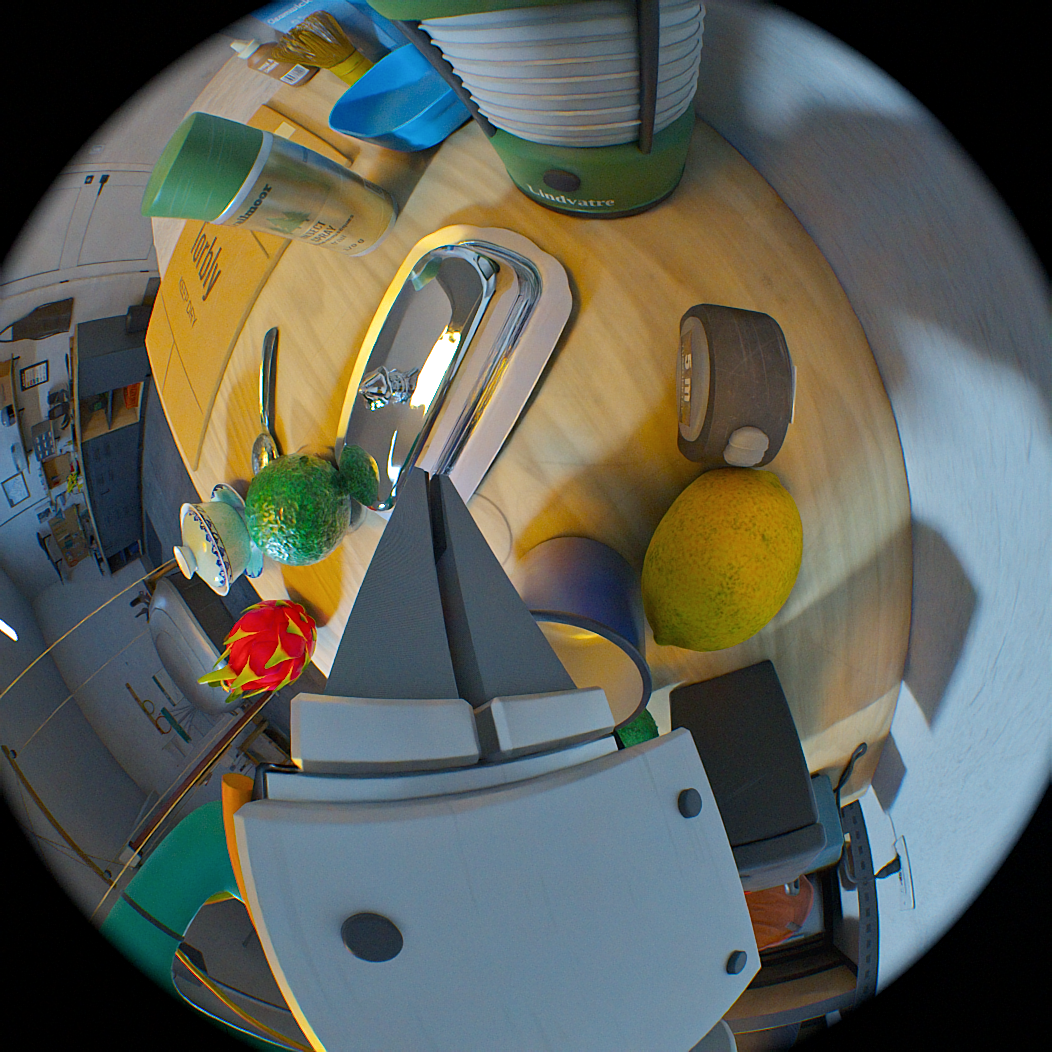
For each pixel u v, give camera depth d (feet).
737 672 0.672
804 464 0.473
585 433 0.572
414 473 0.335
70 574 6.008
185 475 6.062
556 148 0.230
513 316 0.478
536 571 0.543
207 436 0.868
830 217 0.212
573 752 0.207
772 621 0.611
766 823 0.323
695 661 0.705
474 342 0.439
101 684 5.950
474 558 0.291
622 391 0.525
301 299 0.581
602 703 0.225
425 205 0.442
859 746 0.666
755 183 0.273
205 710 3.928
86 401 3.680
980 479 0.167
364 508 0.770
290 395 0.698
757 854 0.278
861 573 0.501
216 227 0.481
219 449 0.869
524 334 0.500
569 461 0.600
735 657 0.672
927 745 0.333
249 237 0.494
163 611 2.793
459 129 0.339
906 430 0.344
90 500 5.104
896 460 0.389
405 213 0.455
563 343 0.516
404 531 0.267
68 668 4.303
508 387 0.542
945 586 0.316
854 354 0.354
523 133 0.207
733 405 0.305
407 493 0.305
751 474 0.399
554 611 0.416
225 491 0.852
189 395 0.789
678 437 0.513
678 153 0.218
